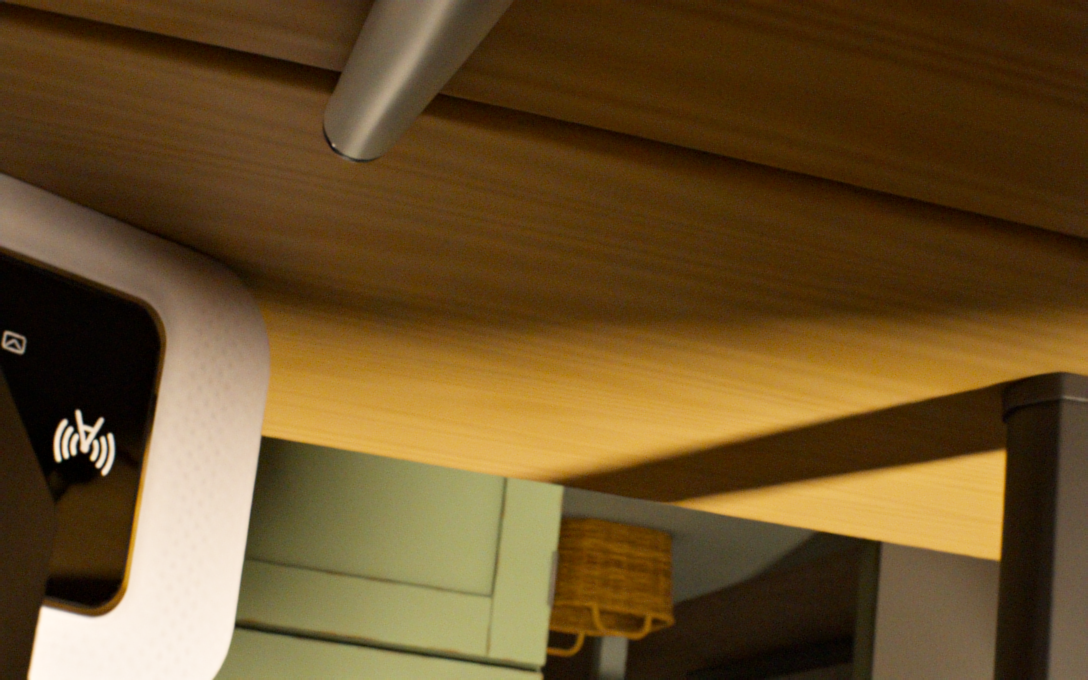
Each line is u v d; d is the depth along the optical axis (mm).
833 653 5518
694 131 203
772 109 195
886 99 190
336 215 239
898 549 2578
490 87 198
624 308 263
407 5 161
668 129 203
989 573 2432
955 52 178
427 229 241
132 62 200
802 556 3184
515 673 1797
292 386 324
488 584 1815
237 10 186
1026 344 258
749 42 181
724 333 269
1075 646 260
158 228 251
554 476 368
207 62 200
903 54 179
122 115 215
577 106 200
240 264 262
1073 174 202
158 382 250
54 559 236
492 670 1791
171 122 215
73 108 214
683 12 176
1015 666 263
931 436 309
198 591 253
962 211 220
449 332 283
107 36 197
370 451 364
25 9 194
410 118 186
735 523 2986
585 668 6759
